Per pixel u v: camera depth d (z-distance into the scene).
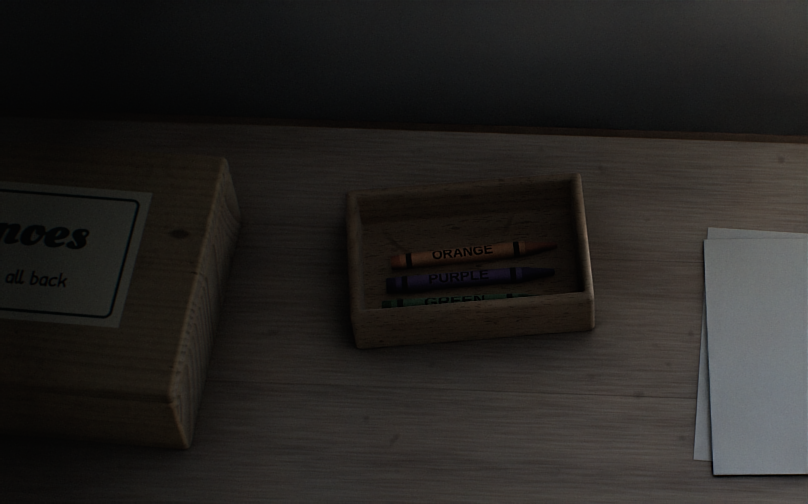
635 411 1.117
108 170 1.130
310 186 1.195
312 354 1.136
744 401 1.118
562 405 1.119
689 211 1.185
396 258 1.154
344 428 1.112
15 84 1.291
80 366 1.065
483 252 1.156
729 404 1.118
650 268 1.165
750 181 1.196
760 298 1.153
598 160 1.204
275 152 1.208
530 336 1.142
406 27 1.229
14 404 1.081
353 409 1.118
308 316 1.149
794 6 1.198
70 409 1.079
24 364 1.066
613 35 1.227
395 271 1.158
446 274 1.148
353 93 1.284
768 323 1.144
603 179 1.197
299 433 1.111
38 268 1.096
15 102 1.306
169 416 1.075
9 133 1.215
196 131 1.216
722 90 1.265
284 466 1.100
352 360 1.134
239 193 1.193
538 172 1.200
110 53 1.261
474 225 1.175
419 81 1.271
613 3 1.203
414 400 1.121
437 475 1.097
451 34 1.232
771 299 1.152
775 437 1.107
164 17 1.231
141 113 1.250
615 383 1.126
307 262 1.168
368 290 1.152
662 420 1.114
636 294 1.156
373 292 1.151
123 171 1.129
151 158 1.134
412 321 1.118
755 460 1.100
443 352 1.137
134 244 1.104
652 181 1.196
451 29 1.228
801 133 1.298
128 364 1.066
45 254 1.101
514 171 1.200
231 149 1.209
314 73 1.269
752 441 1.106
